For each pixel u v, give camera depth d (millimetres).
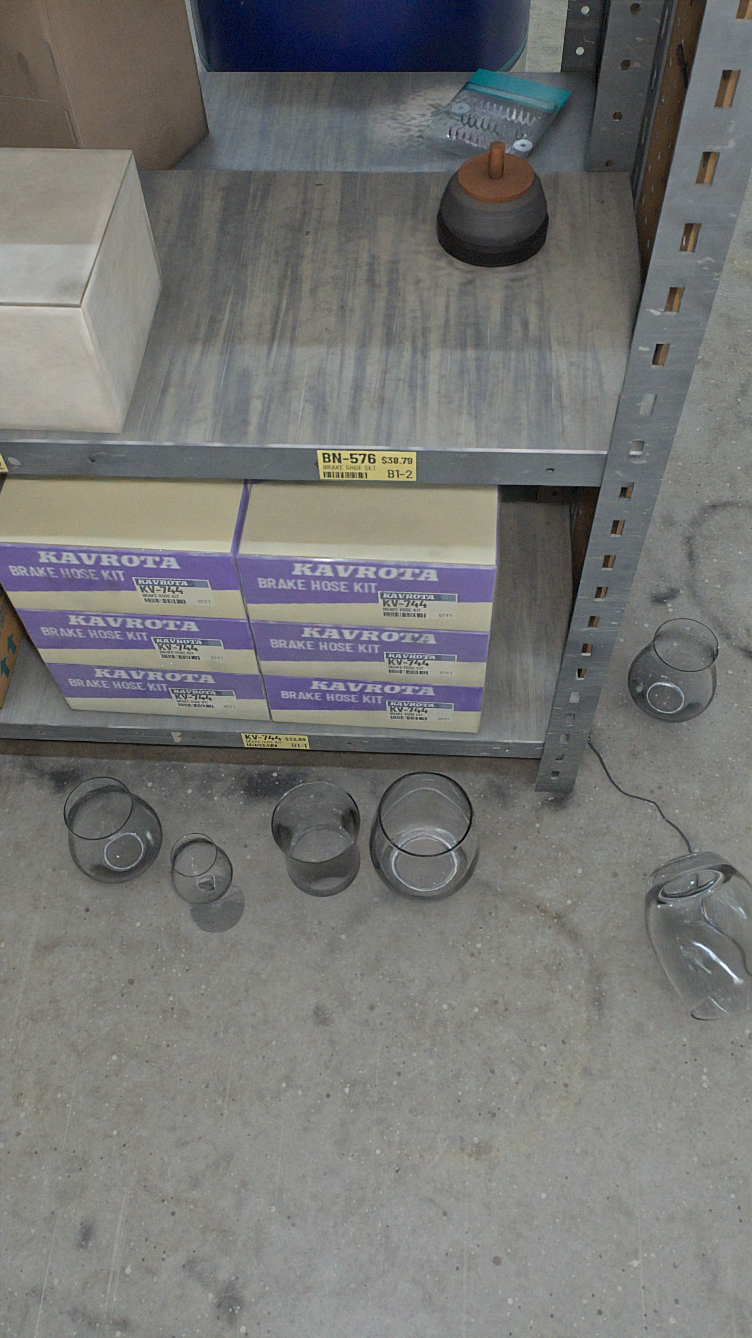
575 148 1002
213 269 787
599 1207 890
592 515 1012
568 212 808
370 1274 870
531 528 1147
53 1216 901
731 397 1377
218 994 994
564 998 982
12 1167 922
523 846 1062
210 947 1018
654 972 991
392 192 828
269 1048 967
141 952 1018
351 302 762
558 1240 878
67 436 702
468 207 747
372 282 773
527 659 1059
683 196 522
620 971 993
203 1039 973
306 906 1036
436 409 703
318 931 1023
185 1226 893
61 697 1054
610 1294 857
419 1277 868
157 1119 938
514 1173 906
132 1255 883
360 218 813
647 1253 871
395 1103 939
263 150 1017
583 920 1020
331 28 1073
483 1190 900
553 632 1075
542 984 989
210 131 1036
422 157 1002
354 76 1079
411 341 739
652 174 764
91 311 634
